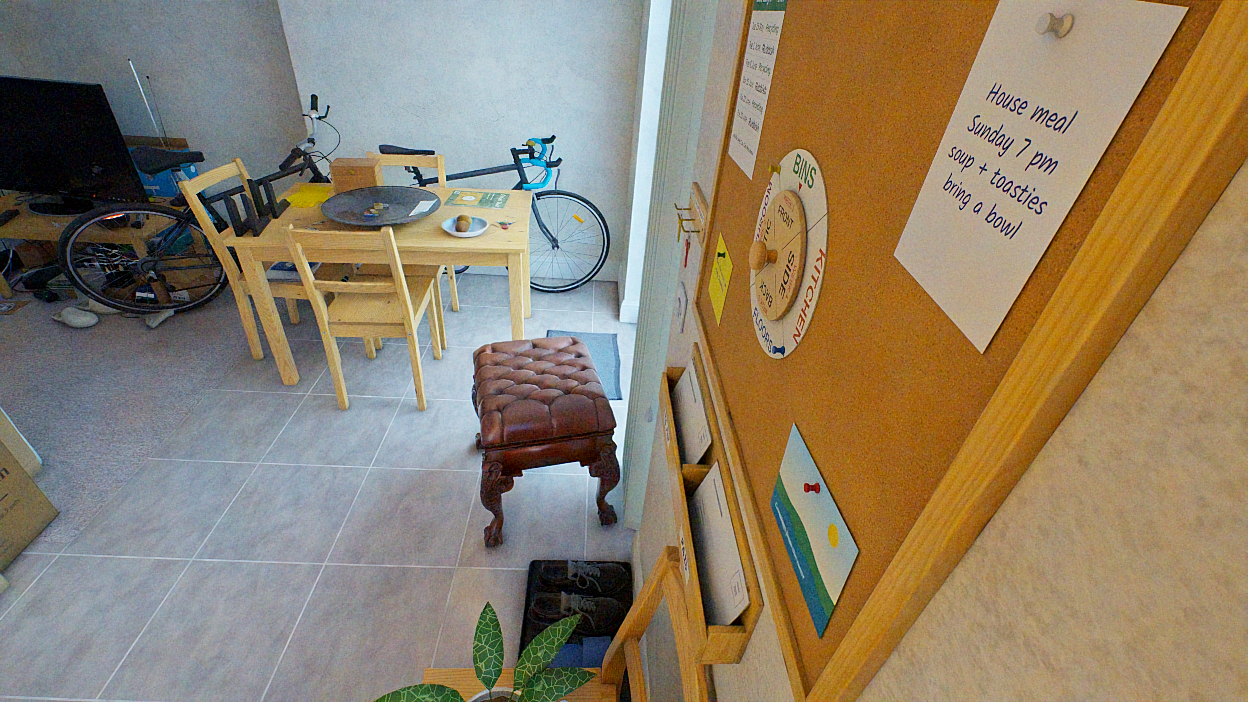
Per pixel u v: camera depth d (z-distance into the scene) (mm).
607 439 1782
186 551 1788
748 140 693
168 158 2396
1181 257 184
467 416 2445
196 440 2197
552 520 2014
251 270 2181
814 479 448
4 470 1667
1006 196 252
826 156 457
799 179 512
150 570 1722
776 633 546
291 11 2721
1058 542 228
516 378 1806
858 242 396
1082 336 203
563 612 1625
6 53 2967
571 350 1962
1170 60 180
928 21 319
